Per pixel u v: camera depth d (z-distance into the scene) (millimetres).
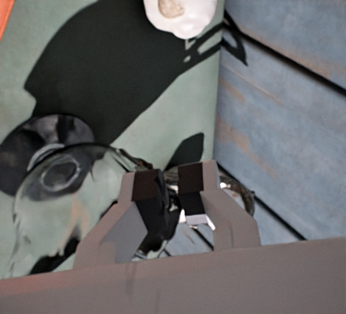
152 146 439
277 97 386
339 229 410
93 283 111
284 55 366
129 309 103
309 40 337
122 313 102
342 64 321
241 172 510
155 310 101
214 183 141
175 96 415
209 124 483
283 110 398
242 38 393
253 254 107
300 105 367
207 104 458
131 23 331
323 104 345
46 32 290
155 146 442
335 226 413
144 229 152
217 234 123
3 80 291
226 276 103
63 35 300
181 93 418
